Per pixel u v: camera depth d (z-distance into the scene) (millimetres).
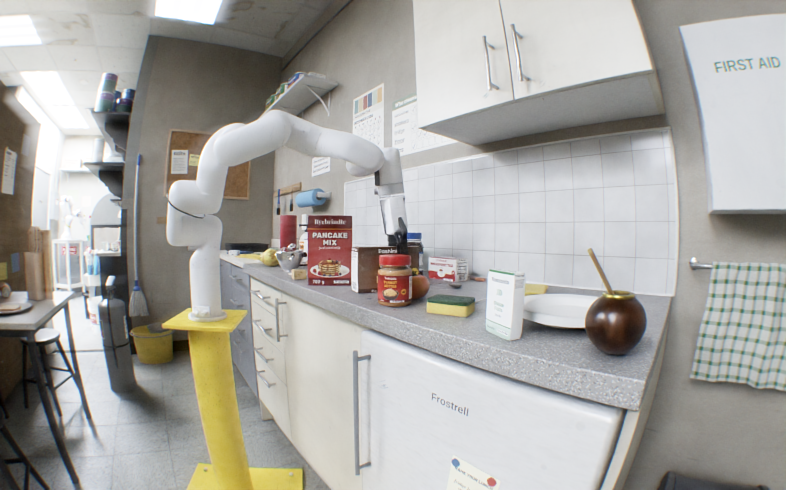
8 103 1056
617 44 498
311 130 795
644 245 698
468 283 1040
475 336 490
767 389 346
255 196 2921
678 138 603
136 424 1283
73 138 4196
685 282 600
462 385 478
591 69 559
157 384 1794
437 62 938
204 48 2512
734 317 436
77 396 1340
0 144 1058
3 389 930
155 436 1232
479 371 473
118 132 2313
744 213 446
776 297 337
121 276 2193
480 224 1171
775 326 329
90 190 4503
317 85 2031
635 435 330
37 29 1424
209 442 849
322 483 1121
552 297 628
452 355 498
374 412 669
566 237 900
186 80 2447
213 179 795
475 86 827
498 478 403
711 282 493
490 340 466
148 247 2329
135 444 1117
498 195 1106
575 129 865
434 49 945
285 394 1244
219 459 843
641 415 326
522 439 381
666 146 630
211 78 2590
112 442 1066
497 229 1111
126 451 1041
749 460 324
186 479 990
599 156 801
